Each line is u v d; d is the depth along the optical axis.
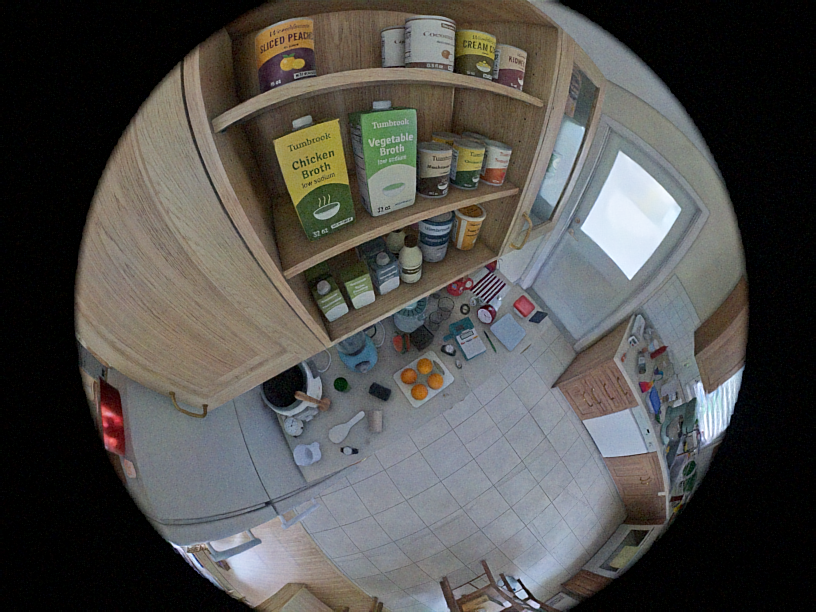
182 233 0.130
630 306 1.114
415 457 1.448
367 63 0.244
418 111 0.417
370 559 0.870
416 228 0.695
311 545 0.880
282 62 0.080
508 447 1.456
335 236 0.325
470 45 0.136
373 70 0.128
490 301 1.126
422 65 0.158
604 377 1.088
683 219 0.415
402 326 0.992
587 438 1.380
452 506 1.203
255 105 0.098
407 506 1.211
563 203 0.633
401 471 1.383
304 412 0.706
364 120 0.203
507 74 0.196
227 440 0.399
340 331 0.509
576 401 1.425
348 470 1.182
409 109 0.214
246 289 0.251
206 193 0.126
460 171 0.380
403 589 0.634
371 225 0.338
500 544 0.918
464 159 0.353
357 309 0.542
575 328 1.908
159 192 0.074
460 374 0.923
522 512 1.090
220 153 0.112
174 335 0.191
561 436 1.445
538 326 1.047
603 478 1.071
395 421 0.815
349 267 0.470
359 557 0.874
